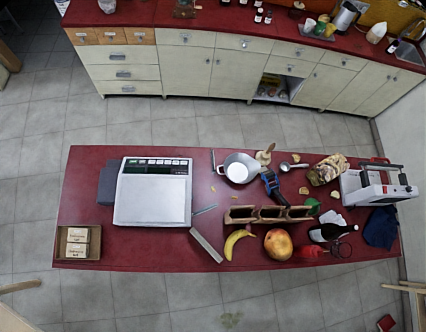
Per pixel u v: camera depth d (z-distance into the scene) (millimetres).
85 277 1634
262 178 1027
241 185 1034
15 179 1761
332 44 1468
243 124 2197
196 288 1727
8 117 1912
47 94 2034
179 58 1633
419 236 1790
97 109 2051
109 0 1263
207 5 1414
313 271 1877
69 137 1937
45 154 1862
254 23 1412
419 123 1793
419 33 1628
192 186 1003
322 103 2179
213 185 1017
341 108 2241
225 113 2207
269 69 1752
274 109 2301
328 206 1062
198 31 1393
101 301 1601
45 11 2366
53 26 2305
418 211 1815
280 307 1759
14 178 1762
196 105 2192
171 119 2114
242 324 1687
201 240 840
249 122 2213
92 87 2115
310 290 1827
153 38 1432
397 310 1861
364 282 1903
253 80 1891
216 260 907
